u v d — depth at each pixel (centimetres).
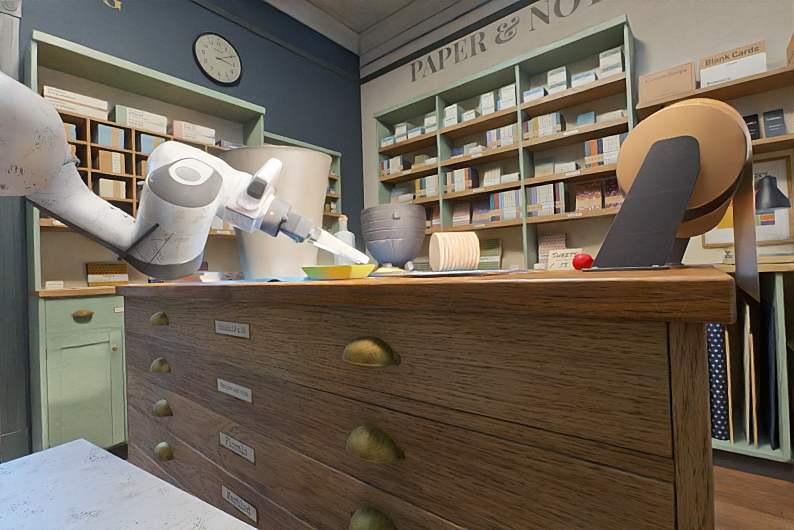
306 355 51.4
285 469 55.1
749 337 161.9
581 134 237.1
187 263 56.3
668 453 25.8
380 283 40.7
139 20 234.3
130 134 207.1
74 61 192.7
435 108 323.1
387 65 361.6
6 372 182.1
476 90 292.4
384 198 344.2
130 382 101.8
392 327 41.6
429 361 38.5
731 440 164.2
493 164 293.7
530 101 252.0
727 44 207.4
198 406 74.0
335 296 45.2
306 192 87.6
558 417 30.5
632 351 27.1
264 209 60.9
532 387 31.8
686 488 25.3
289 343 53.9
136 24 232.9
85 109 191.3
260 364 59.4
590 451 29.1
